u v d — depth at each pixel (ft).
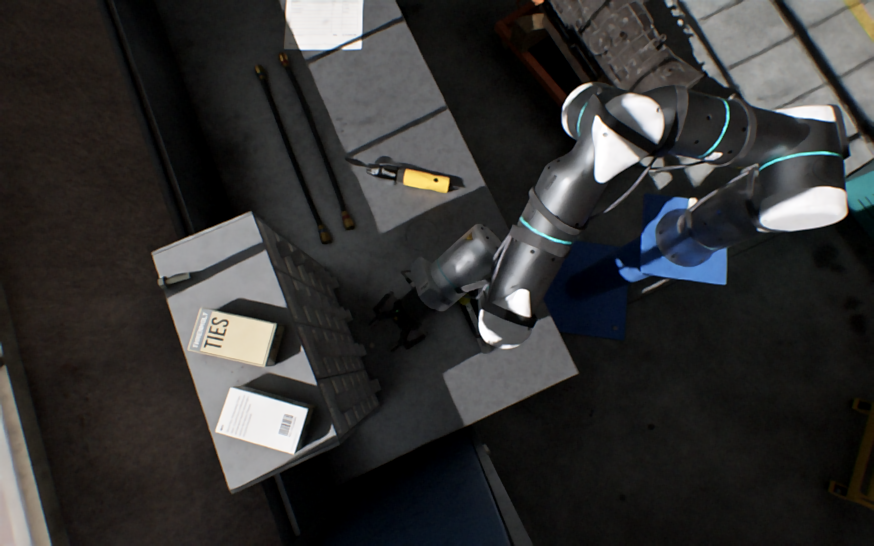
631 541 5.849
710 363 6.294
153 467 2.080
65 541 1.799
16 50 2.467
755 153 2.398
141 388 2.178
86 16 2.805
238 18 3.978
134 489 2.005
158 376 2.242
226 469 1.922
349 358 2.952
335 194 3.659
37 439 1.868
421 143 3.748
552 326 3.454
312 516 2.628
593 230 6.669
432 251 3.568
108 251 2.336
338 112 3.802
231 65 3.887
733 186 2.896
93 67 2.696
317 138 3.714
